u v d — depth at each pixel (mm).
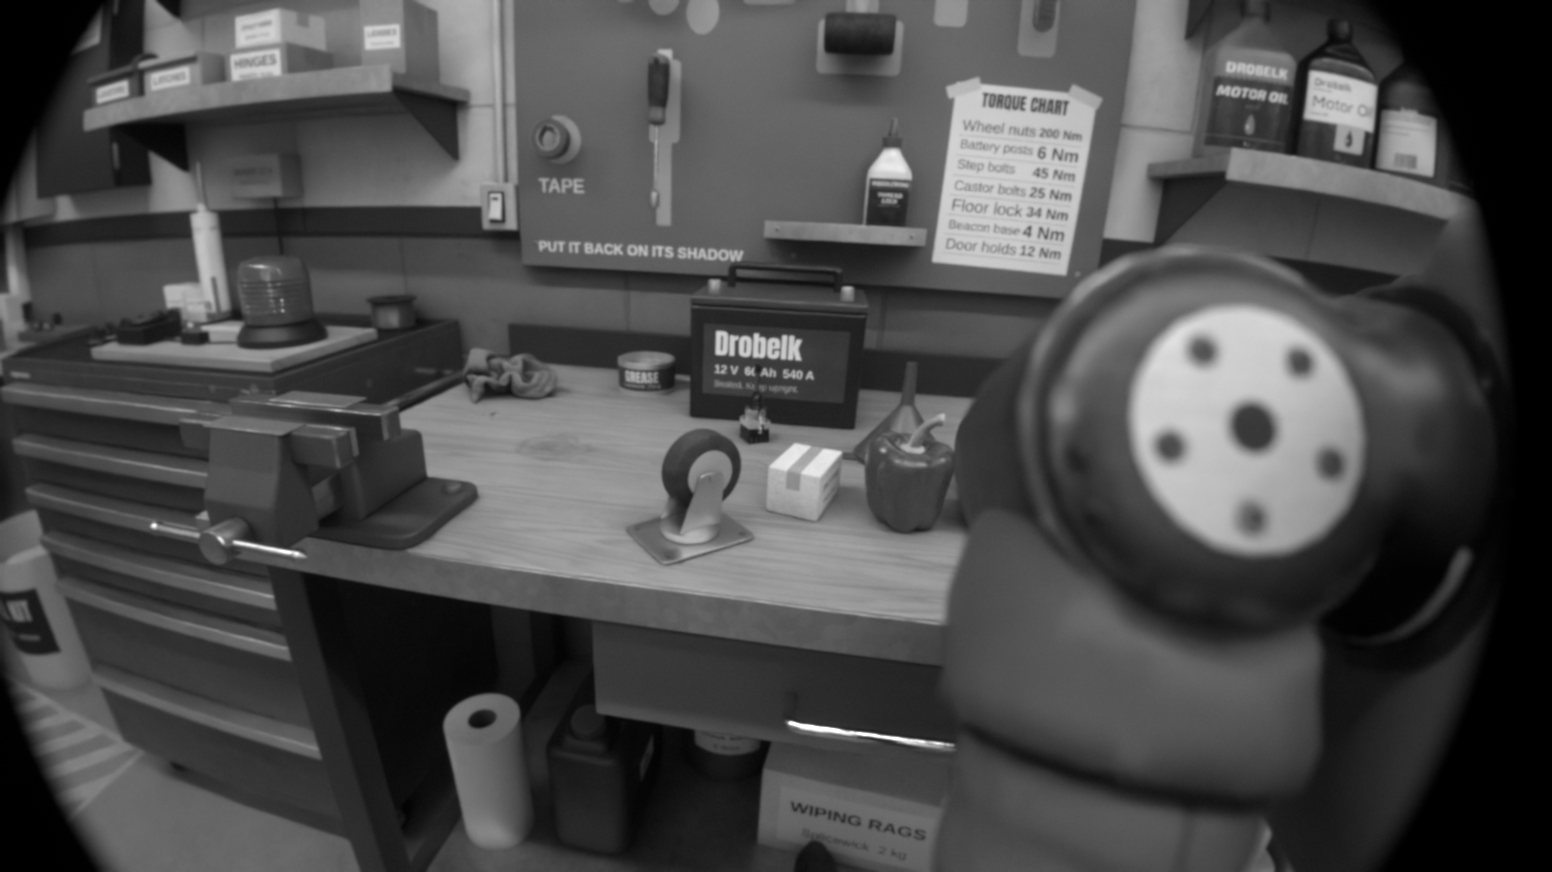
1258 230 980
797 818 1002
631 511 674
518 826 1008
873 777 975
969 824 180
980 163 997
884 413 1027
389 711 1136
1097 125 950
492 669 1514
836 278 984
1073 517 160
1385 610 183
